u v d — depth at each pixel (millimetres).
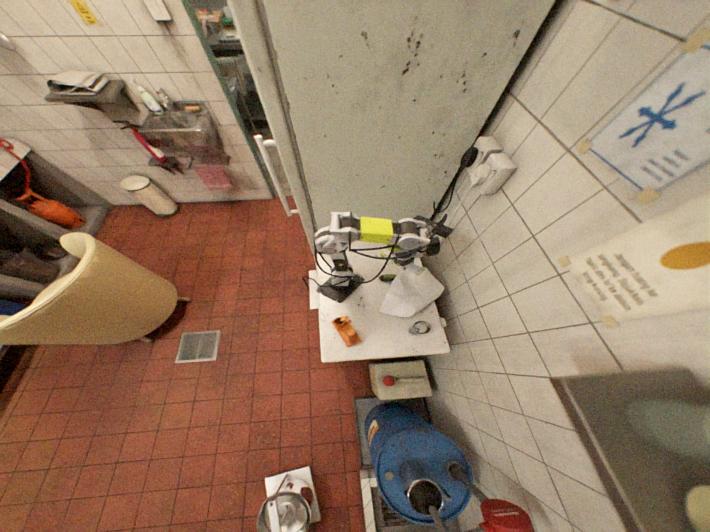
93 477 1196
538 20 401
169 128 1461
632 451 250
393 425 934
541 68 444
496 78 482
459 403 943
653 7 291
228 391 1403
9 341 903
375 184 750
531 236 508
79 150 1633
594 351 405
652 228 313
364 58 434
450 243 870
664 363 317
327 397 1394
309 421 1331
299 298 1720
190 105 1399
